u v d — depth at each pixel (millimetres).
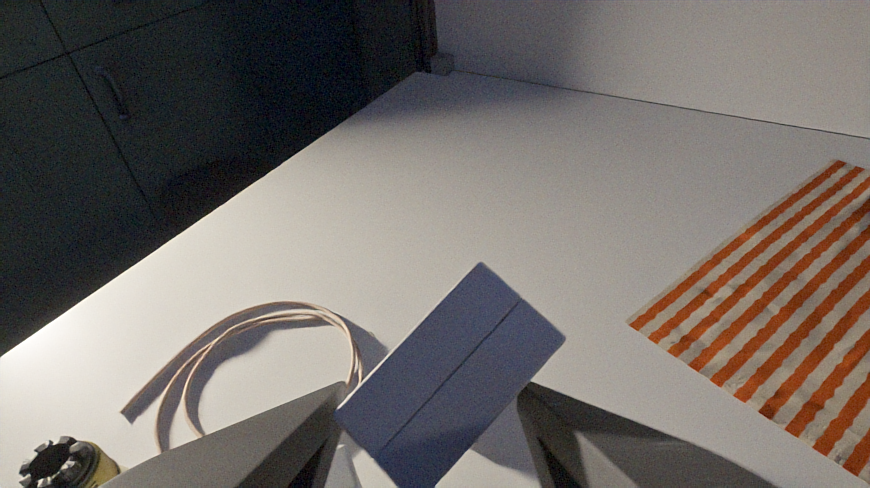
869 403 361
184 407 398
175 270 528
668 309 439
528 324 119
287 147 1870
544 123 700
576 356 411
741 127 654
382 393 119
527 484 338
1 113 1142
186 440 381
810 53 594
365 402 119
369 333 445
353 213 578
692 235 508
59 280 1354
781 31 596
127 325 474
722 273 465
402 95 801
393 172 636
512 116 722
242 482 79
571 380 395
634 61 701
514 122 709
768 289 447
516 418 375
